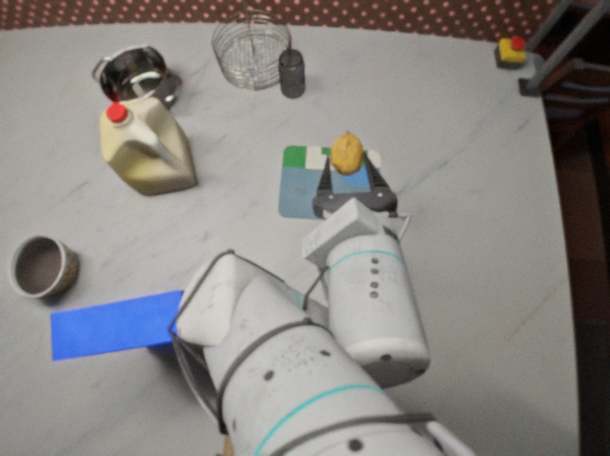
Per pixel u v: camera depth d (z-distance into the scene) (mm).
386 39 987
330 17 962
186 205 850
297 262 811
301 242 823
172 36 996
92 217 843
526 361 746
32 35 1013
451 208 845
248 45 956
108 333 471
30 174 877
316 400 175
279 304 278
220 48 980
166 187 822
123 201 854
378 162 874
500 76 954
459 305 781
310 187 856
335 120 912
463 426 711
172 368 747
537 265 805
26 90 953
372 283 337
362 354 294
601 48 1651
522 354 750
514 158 882
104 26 1014
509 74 956
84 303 785
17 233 832
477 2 860
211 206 849
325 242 397
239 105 926
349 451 144
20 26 1010
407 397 729
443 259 811
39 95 947
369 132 902
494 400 724
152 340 468
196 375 744
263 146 892
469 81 948
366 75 951
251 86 920
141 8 955
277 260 812
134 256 816
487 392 729
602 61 1647
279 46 981
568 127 1317
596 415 1378
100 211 847
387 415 162
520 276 798
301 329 243
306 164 873
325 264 425
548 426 706
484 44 986
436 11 906
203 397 262
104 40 998
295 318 259
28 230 834
